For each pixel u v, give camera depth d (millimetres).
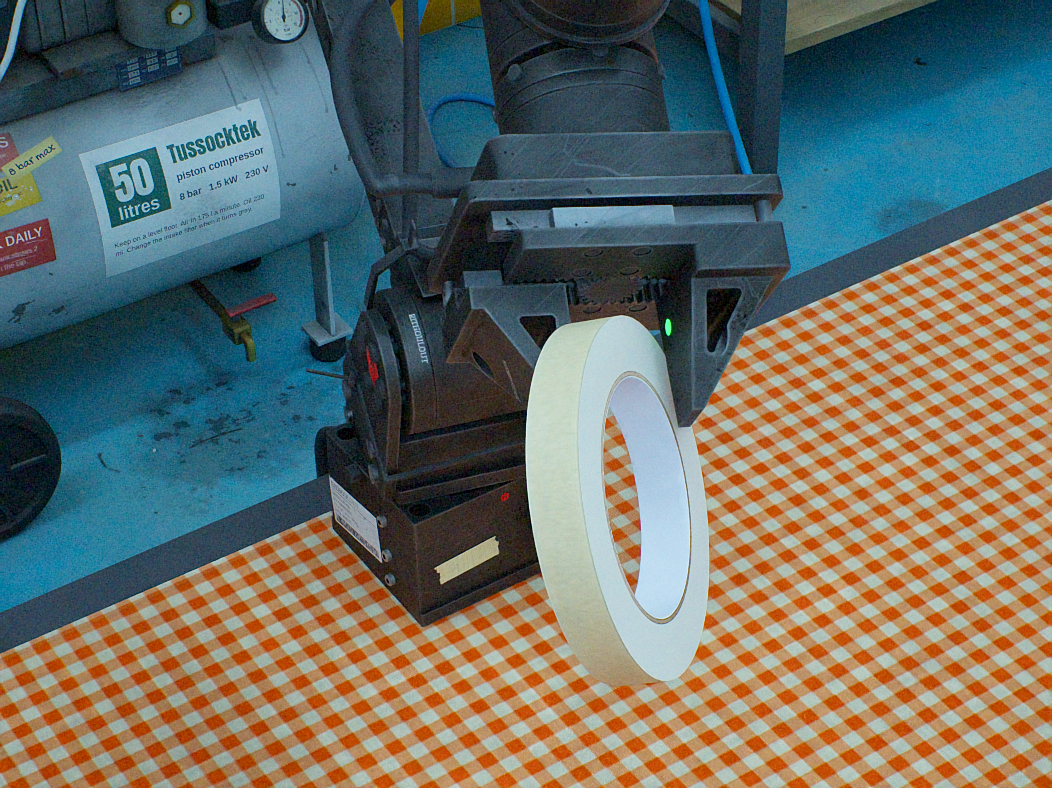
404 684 1126
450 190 784
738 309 751
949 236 1419
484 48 3194
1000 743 1090
